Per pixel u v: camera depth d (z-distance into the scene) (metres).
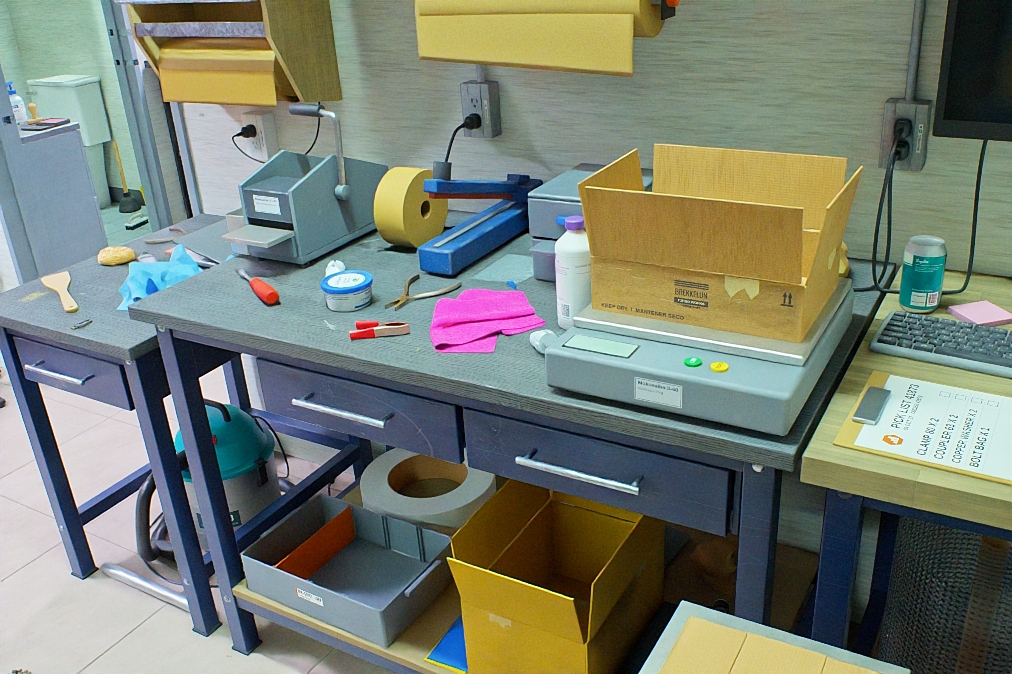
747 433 1.257
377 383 1.600
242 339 1.683
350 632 1.952
